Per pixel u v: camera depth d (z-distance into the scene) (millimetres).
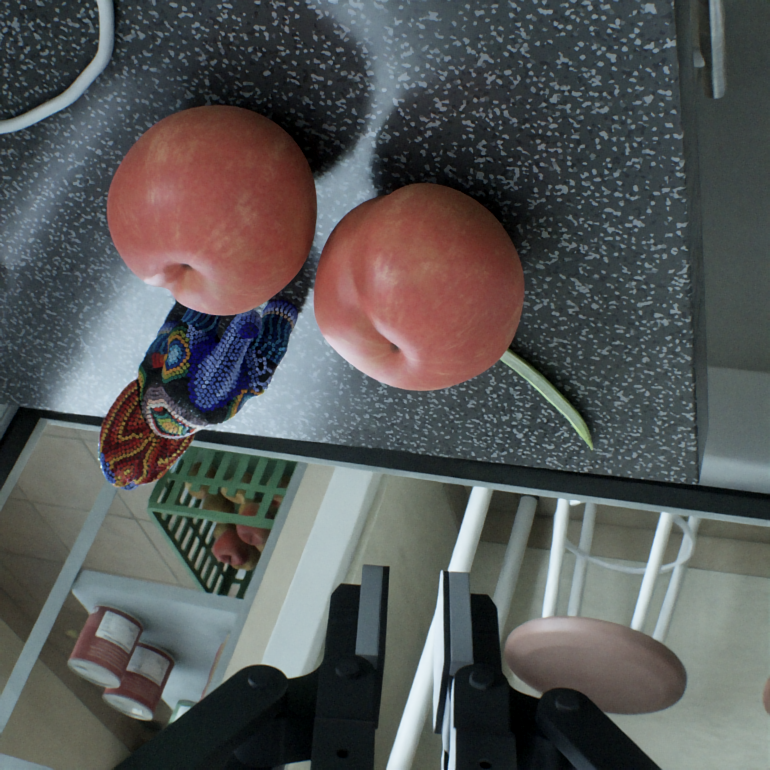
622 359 540
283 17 442
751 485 754
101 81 498
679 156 438
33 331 674
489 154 467
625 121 433
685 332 513
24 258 619
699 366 548
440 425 626
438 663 276
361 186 503
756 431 753
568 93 431
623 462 603
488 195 485
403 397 616
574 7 400
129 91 498
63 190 564
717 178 942
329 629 274
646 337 523
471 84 441
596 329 529
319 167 501
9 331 682
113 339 655
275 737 248
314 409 650
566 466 621
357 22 434
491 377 580
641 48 405
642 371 543
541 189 473
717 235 902
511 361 554
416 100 456
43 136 537
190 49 469
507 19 413
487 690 251
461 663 260
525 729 248
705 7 504
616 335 529
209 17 452
